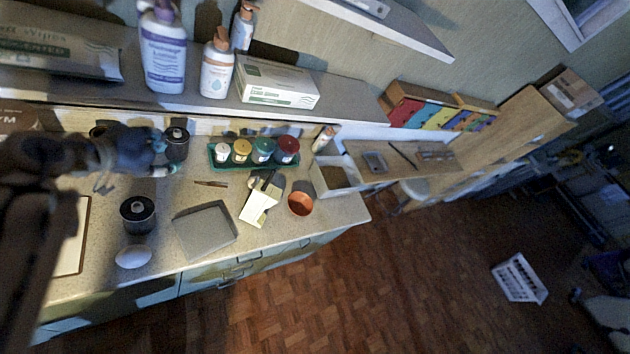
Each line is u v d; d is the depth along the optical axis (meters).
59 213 0.260
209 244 0.764
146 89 0.541
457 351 2.114
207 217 0.804
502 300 2.794
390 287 2.137
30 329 0.197
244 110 0.653
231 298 1.512
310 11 0.754
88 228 0.660
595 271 4.459
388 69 1.120
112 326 1.203
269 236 0.897
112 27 0.589
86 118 0.746
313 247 1.484
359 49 0.956
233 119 0.987
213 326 1.394
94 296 0.722
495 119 1.894
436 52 0.733
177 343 1.283
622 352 3.285
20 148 0.302
